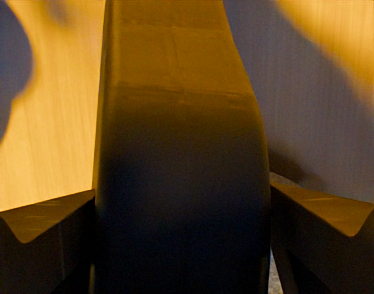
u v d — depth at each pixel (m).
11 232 0.103
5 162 0.334
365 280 0.103
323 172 0.345
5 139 0.328
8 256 0.102
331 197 0.142
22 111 0.322
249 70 0.317
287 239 0.147
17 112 0.322
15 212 0.133
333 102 0.327
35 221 0.125
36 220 0.126
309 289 0.140
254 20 0.306
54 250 0.123
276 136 0.334
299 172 0.345
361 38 0.312
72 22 0.302
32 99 0.319
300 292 0.139
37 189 0.342
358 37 0.312
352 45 0.314
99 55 0.310
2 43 0.305
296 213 0.139
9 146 0.330
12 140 0.329
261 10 0.304
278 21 0.307
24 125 0.325
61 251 0.127
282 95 0.324
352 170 0.345
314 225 0.127
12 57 0.309
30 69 0.312
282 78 0.320
